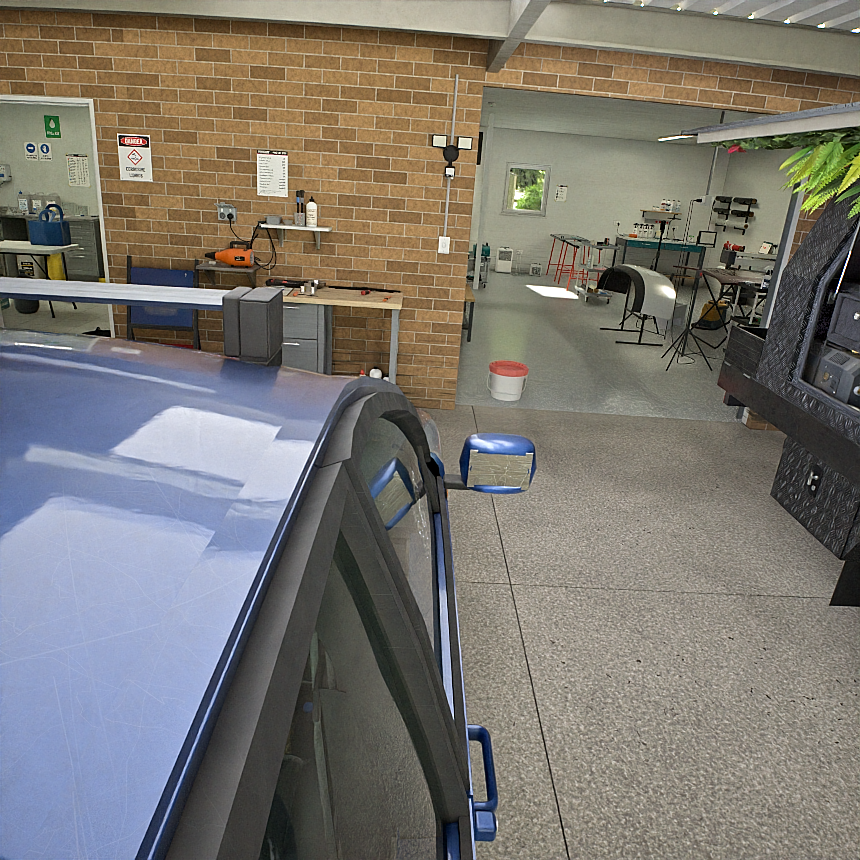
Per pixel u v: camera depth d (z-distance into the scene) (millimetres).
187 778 280
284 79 4181
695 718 2227
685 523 3575
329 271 4647
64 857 224
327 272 4650
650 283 7175
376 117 4274
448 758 750
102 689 309
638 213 12791
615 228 12896
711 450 4644
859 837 1816
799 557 3307
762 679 2432
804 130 1783
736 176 12115
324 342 4384
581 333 8071
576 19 3153
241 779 288
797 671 2485
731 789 1957
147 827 238
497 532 3343
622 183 12578
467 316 8544
